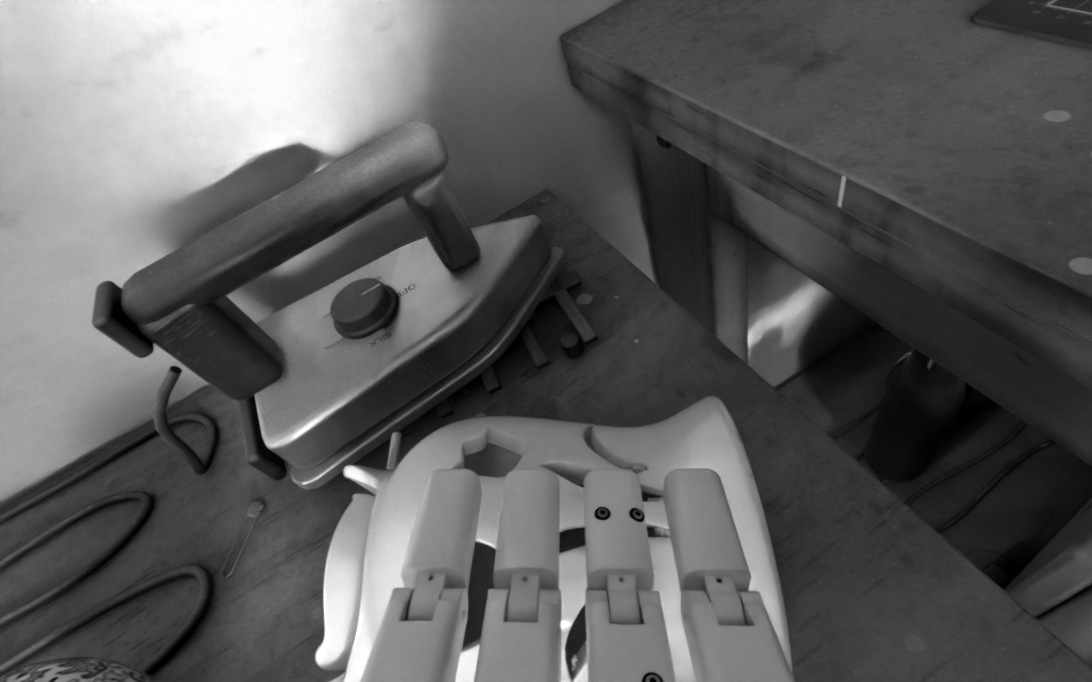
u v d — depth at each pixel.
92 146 0.291
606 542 0.120
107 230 0.317
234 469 0.343
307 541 0.296
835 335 0.879
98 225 0.314
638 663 0.096
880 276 0.285
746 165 0.266
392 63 0.334
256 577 0.291
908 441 0.653
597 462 0.174
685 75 0.289
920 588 0.209
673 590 0.154
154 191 0.316
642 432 0.189
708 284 0.467
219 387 0.275
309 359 0.298
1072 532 0.532
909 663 0.196
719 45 0.298
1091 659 0.528
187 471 0.353
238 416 0.371
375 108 0.345
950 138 0.209
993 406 0.773
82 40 0.264
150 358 0.375
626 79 0.317
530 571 0.116
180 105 0.298
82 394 0.369
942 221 0.188
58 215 0.302
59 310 0.331
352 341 0.297
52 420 0.370
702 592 0.112
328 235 0.257
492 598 0.111
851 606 0.211
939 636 0.198
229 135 0.317
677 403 0.285
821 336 0.857
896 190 0.201
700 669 0.099
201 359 0.261
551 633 0.102
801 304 0.763
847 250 0.296
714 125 0.269
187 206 0.329
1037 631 0.192
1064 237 0.171
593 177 0.459
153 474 0.360
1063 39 0.223
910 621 0.203
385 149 0.251
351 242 0.393
